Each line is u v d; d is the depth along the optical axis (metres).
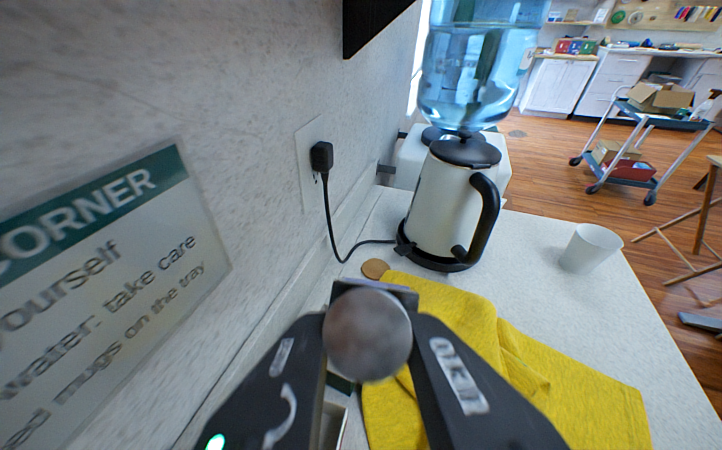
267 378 0.101
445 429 0.084
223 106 0.224
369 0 0.361
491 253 0.574
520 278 0.522
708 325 1.401
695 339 1.382
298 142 0.342
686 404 0.358
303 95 0.337
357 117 0.553
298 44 0.303
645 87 2.194
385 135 0.851
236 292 0.300
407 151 0.804
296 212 0.393
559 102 3.951
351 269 0.536
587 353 0.410
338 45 0.397
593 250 0.482
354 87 0.498
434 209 0.479
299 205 0.397
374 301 0.121
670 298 1.576
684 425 0.340
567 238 0.614
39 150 0.127
